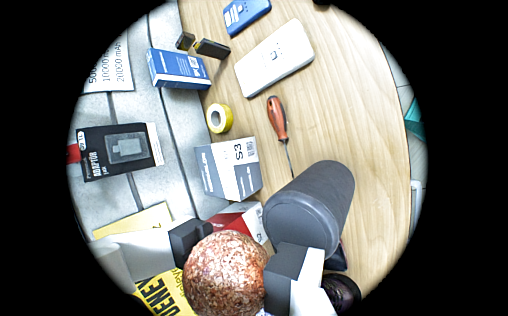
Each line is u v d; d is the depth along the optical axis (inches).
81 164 6.40
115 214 9.23
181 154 13.27
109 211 8.99
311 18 7.70
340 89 7.96
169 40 13.39
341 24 6.88
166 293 10.37
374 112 7.22
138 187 10.53
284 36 8.41
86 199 8.09
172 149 12.75
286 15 8.48
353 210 9.01
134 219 9.87
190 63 12.85
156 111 12.09
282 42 8.59
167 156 12.37
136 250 2.15
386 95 6.67
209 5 11.82
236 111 12.96
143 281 9.44
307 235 4.92
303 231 4.98
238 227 11.45
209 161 12.08
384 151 7.34
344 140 8.49
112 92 9.78
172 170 12.53
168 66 11.24
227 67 12.39
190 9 13.36
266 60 9.53
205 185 13.32
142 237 2.19
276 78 9.55
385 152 7.32
